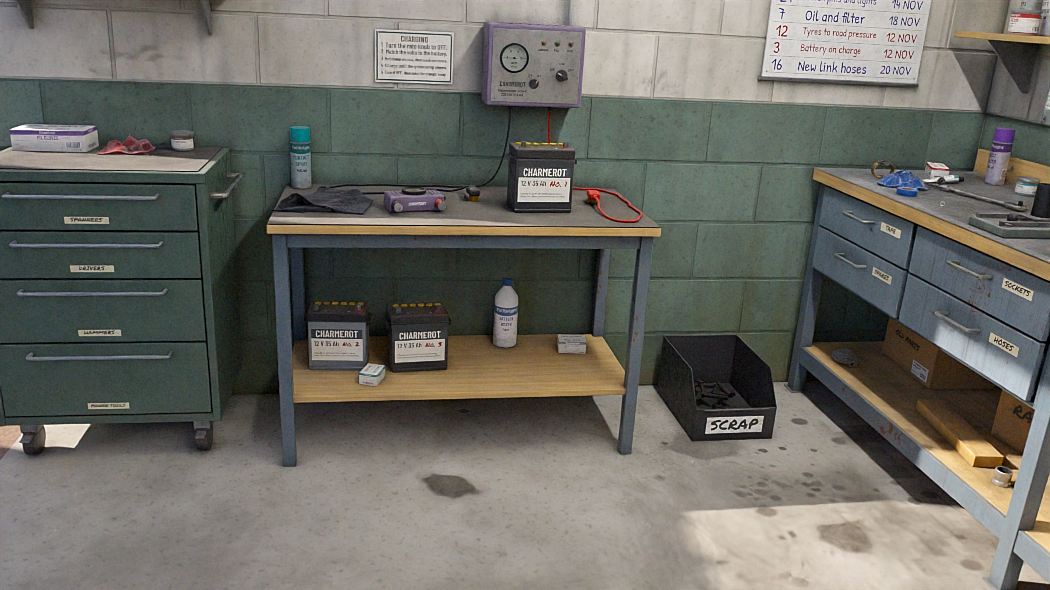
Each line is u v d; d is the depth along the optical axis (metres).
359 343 2.779
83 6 2.620
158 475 2.572
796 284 3.343
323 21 2.747
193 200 2.416
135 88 2.720
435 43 2.819
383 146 2.909
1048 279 2.037
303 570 2.186
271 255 2.969
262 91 2.786
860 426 3.130
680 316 3.306
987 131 3.224
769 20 2.967
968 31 3.114
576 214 2.669
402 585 2.151
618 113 3.004
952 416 2.719
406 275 3.073
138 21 2.657
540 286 3.171
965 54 3.142
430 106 2.890
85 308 2.465
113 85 2.707
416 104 2.881
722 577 2.248
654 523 2.471
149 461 2.645
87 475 2.549
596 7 2.875
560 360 2.975
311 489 2.547
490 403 3.158
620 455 2.840
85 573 2.123
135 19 2.654
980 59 3.158
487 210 2.658
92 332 2.491
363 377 2.699
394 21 2.785
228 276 2.786
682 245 3.209
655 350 3.337
